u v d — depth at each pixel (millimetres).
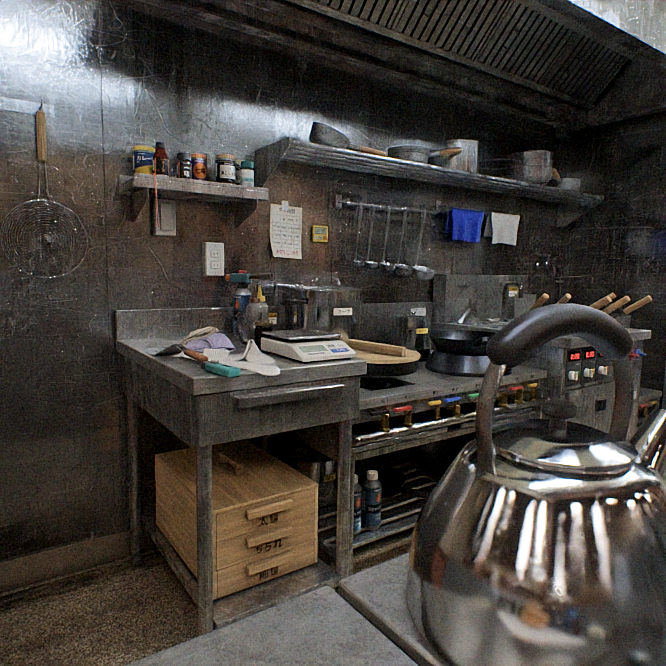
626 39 1937
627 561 287
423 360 2270
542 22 2432
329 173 2221
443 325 2573
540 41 2513
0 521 1651
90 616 1565
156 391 1415
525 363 2202
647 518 300
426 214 2568
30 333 1645
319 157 2013
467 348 1962
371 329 2400
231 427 1241
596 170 3144
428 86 2461
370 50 2258
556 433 349
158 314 1829
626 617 277
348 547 1517
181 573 1503
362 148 2048
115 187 1744
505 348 321
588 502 300
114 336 1790
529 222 3043
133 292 1811
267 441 2078
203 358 1276
